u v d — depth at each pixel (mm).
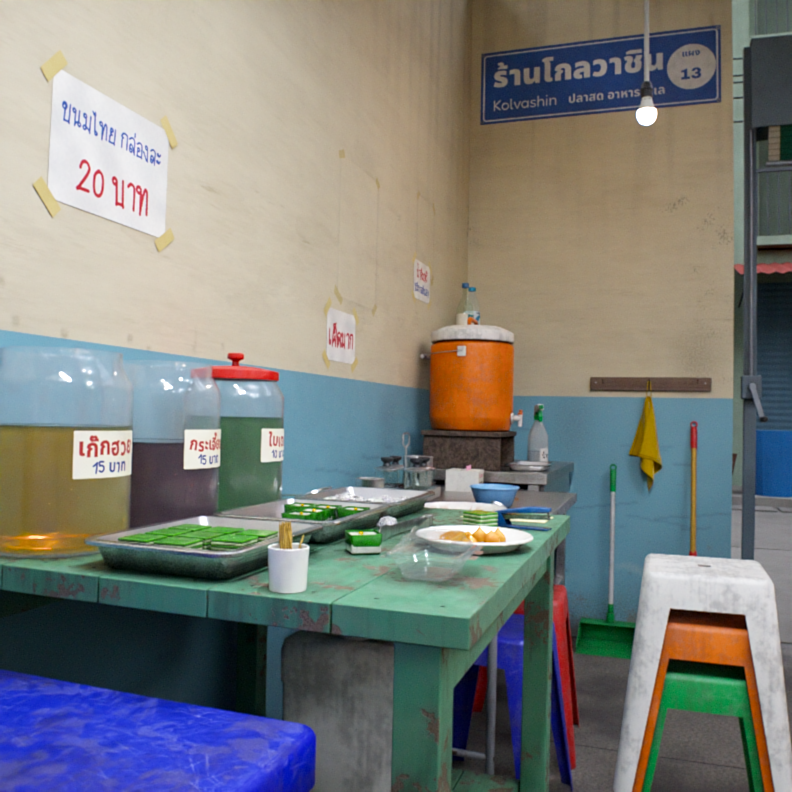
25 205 1135
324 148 2141
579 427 3520
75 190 1231
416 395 2969
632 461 3438
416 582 869
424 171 3035
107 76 1299
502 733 2385
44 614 1179
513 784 1468
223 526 1104
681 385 3366
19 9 1114
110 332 1319
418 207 2966
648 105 2485
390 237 2667
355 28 2343
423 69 3009
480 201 3714
